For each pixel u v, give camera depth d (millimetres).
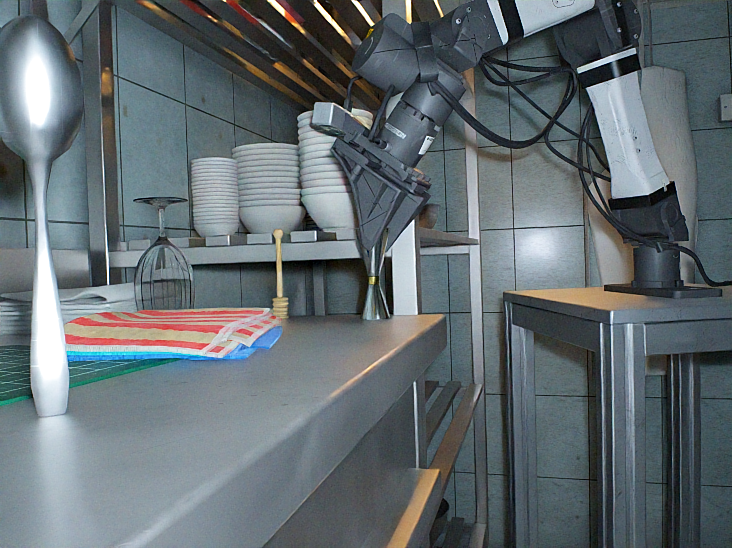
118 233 890
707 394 1599
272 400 299
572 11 720
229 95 1324
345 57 1238
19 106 248
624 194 813
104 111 866
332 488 380
